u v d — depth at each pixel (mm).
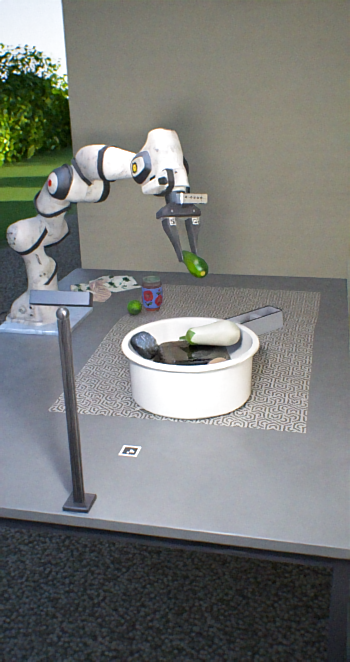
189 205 1861
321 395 1983
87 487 1575
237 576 2615
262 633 2350
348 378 2085
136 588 2569
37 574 2654
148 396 1879
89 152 2121
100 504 1512
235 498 1520
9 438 1795
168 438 1774
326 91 3812
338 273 4157
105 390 2048
